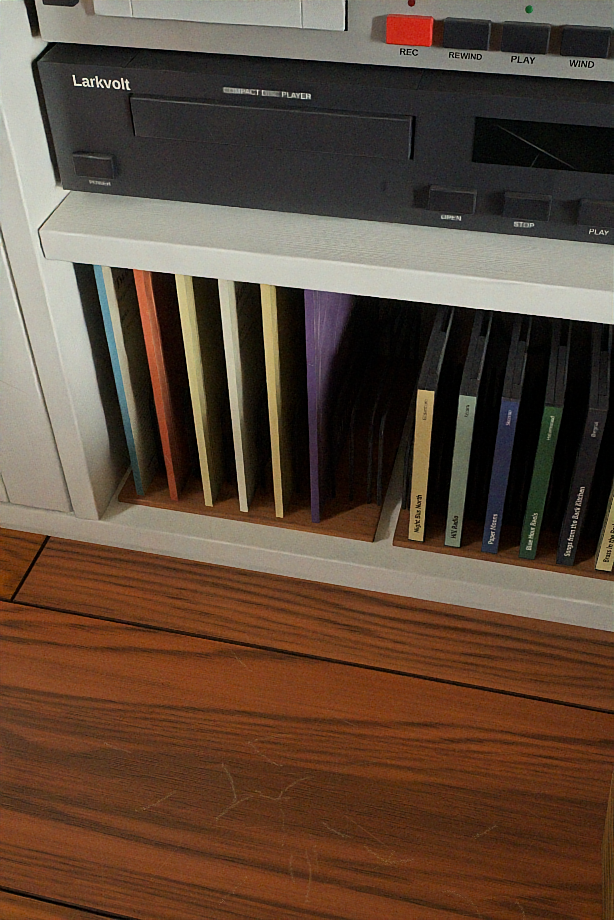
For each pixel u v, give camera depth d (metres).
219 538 0.660
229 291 0.556
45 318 0.564
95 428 0.644
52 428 0.629
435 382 0.564
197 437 0.634
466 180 0.483
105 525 0.674
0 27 0.470
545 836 0.589
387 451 0.709
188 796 0.613
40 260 0.540
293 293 0.601
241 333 0.592
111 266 0.535
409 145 0.475
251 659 0.685
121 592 0.730
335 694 0.663
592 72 0.442
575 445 0.608
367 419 0.734
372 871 0.576
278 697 0.662
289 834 0.594
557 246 0.506
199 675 0.676
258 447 0.661
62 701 0.664
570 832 0.590
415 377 0.768
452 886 0.569
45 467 0.651
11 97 0.488
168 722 0.651
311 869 0.578
